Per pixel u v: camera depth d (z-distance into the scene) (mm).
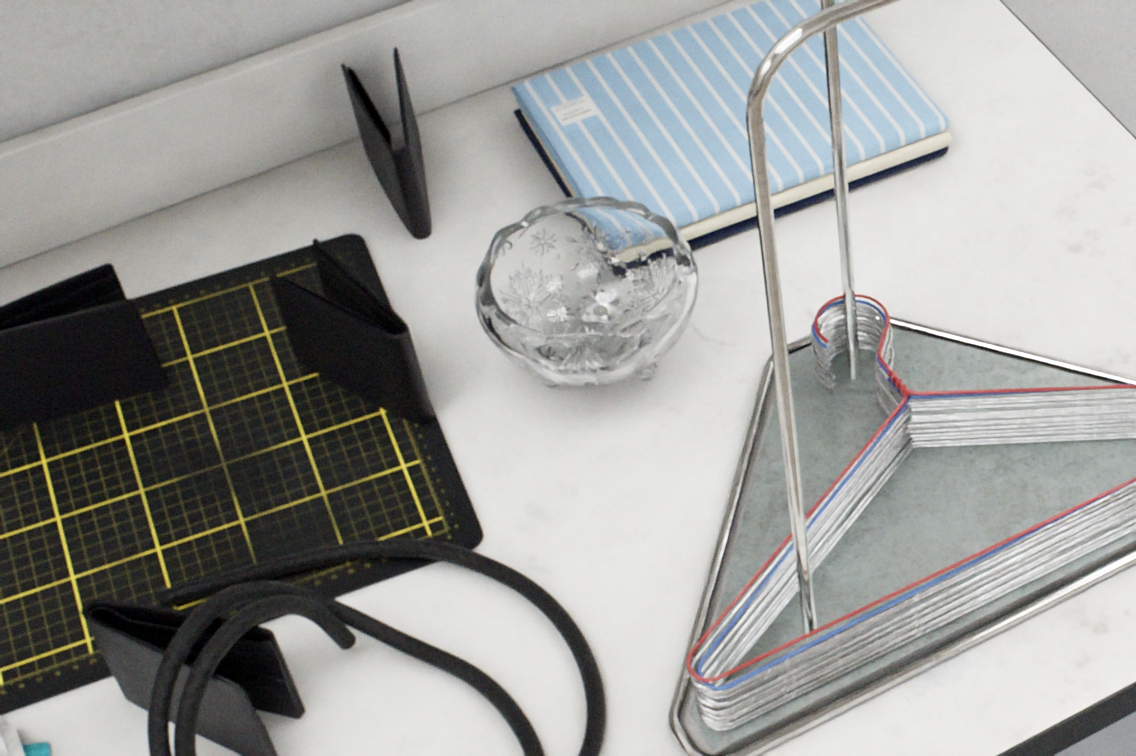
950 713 1282
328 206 1558
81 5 1450
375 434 1414
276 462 1397
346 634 1283
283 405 1429
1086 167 1595
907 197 1572
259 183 1573
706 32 1639
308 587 1332
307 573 1339
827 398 1430
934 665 1304
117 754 1256
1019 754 1274
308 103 1563
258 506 1373
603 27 1664
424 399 1406
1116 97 2090
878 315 1422
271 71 1529
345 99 1578
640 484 1393
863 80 1601
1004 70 1666
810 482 1383
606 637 1315
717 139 1556
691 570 1349
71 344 1384
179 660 1193
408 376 1385
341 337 1392
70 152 1484
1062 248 1539
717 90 1593
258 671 1243
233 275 1507
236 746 1250
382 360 1384
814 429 1413
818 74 1605
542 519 1373
